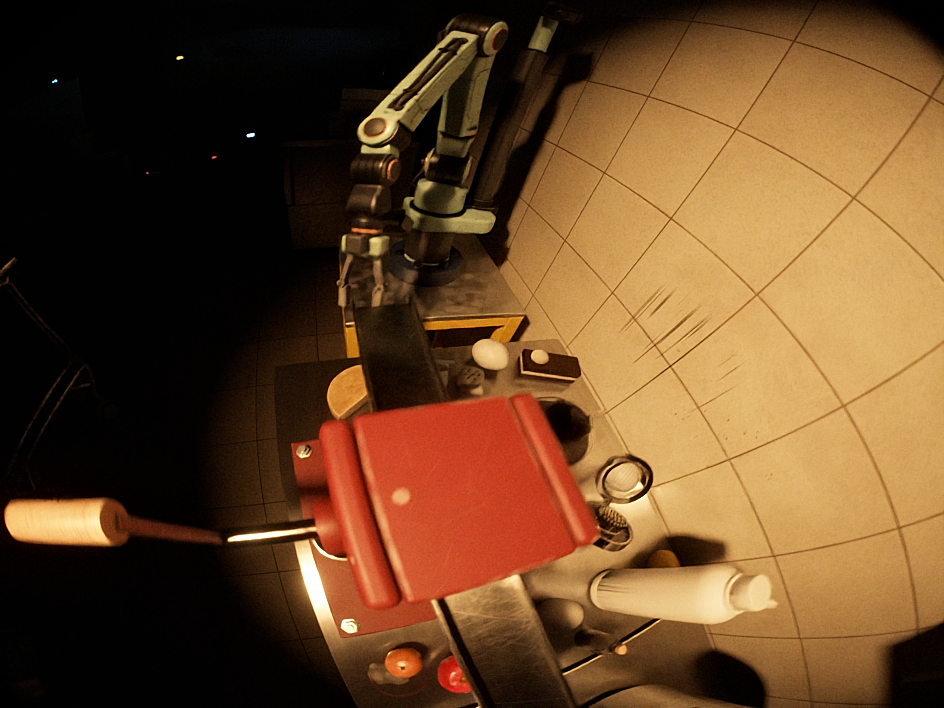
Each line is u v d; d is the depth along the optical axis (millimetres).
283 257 1824
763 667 261
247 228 1939
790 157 225
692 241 410
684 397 483
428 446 219
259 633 705
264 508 1003
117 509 96
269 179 2508
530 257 820
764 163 261
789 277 291
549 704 178
